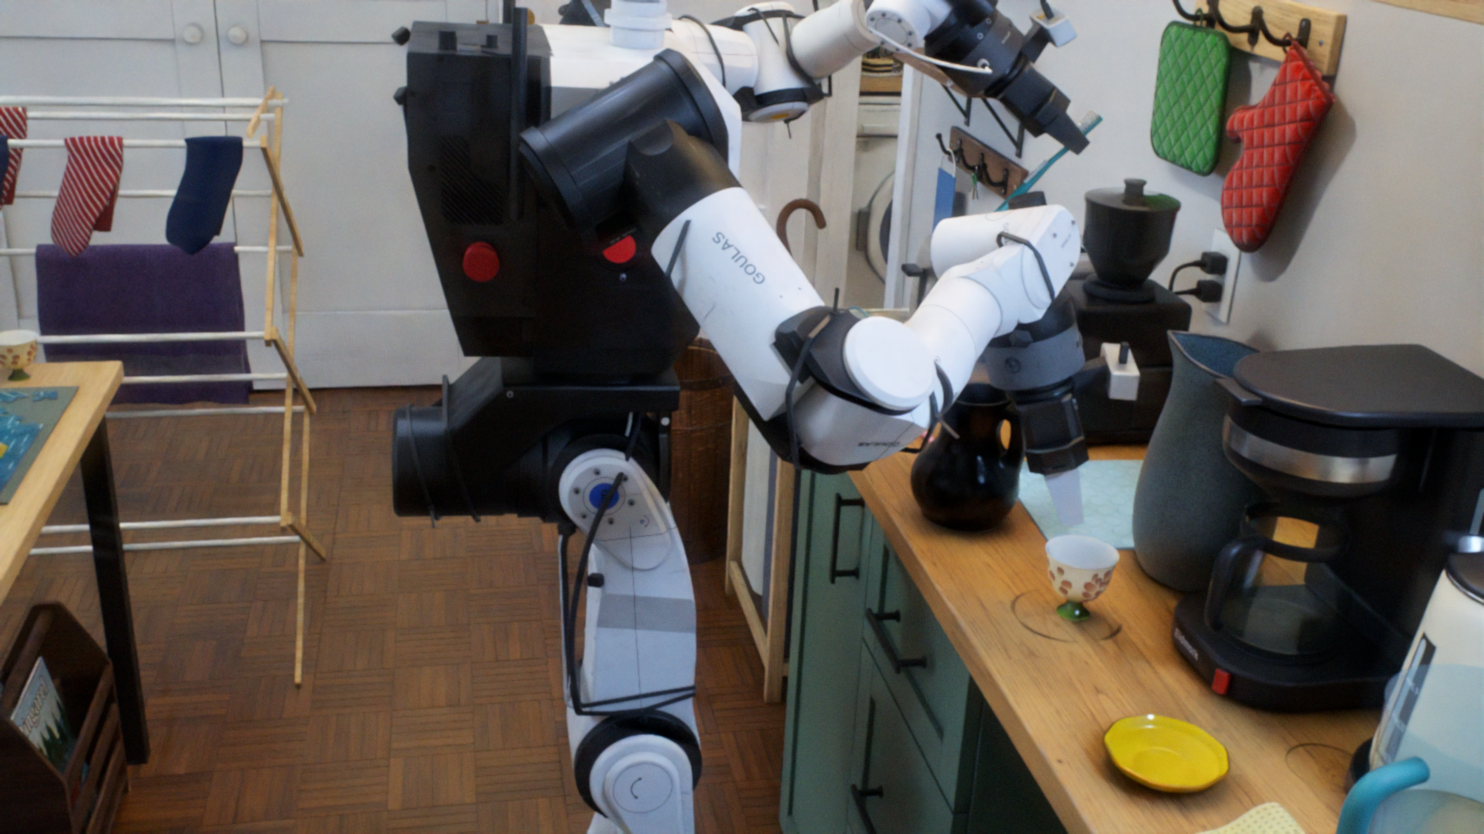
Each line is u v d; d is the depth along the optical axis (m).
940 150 3.036
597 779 1.575
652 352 1.390
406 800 2.532
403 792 2.552
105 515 2.402
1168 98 1.991
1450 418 1.184
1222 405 1.390
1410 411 1.183
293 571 3.259
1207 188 1.972
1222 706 1.286
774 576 2.749
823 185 4.170
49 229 3.939
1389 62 1.583
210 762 2.606
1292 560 1.264
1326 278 1.711
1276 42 1.703
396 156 4.042
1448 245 1.500
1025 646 1.365
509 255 1.326
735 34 1.719
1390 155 1.587
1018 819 1.539
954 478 1.547
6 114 2.508
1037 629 1.395
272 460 3.795
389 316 4.202
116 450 3.809
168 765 2.593
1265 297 1.841
